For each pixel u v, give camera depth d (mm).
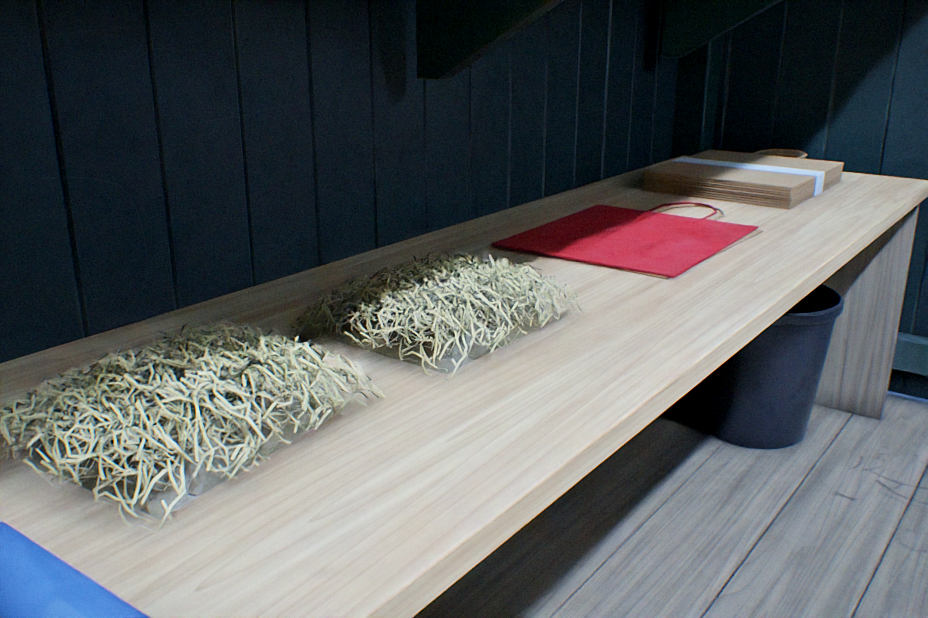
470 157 1163
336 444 539
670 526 1200
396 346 676
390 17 988
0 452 492
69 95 707
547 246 974
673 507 1246
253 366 580
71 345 696
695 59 1610
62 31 692
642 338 716
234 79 834
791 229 1075
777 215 1148
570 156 1373
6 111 670
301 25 887
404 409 587
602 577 1091
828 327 1351
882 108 1498
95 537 443
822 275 931
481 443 541
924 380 1569
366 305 709
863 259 1461
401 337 678
